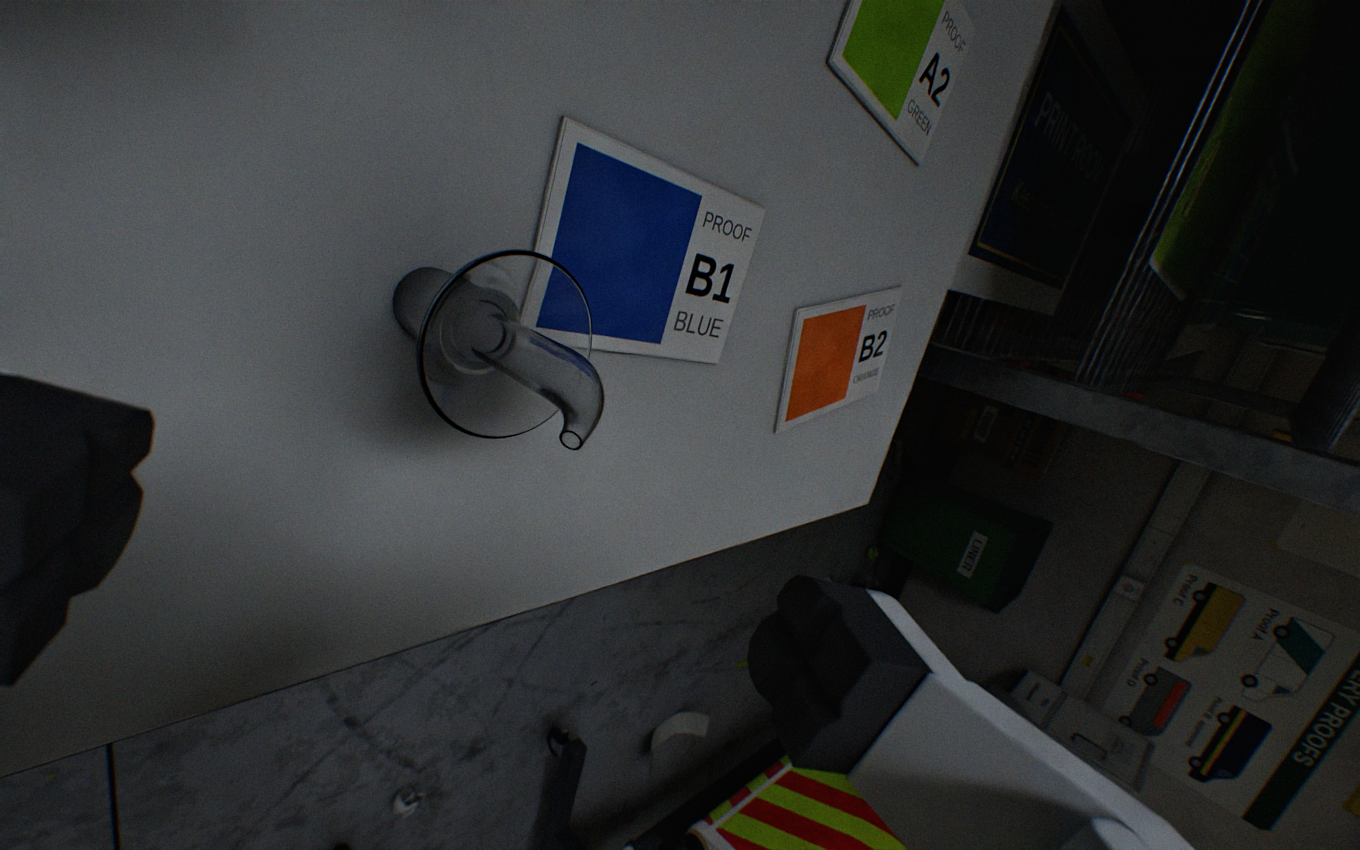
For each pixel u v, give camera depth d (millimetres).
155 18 110
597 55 169
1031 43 334
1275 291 1169
